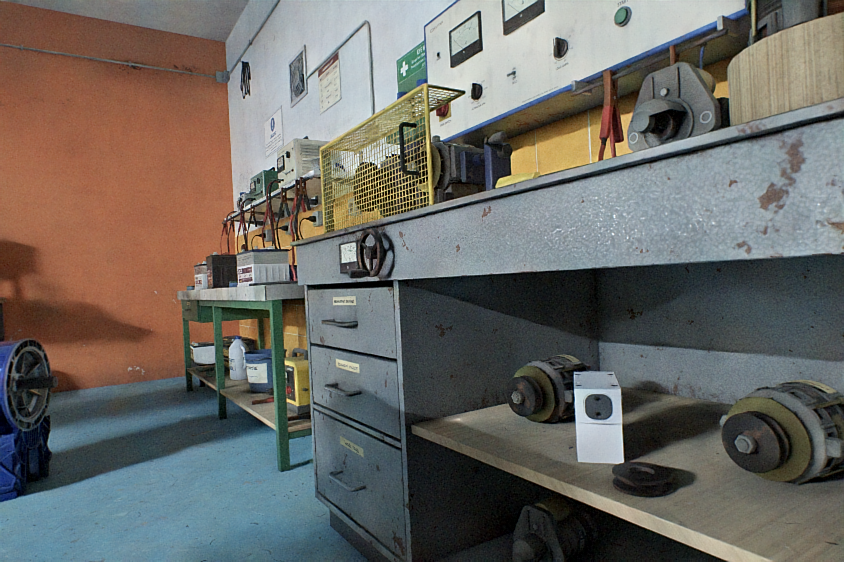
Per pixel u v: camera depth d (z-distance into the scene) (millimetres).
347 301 1364
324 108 3073
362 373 1310
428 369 1180
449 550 1198
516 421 1130
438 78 1781
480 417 1177
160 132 4623
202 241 4783
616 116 1173
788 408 722
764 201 511
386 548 1246
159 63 4632
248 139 4429
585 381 907
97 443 2669
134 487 2032
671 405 1198
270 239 3983
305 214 3391
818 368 1040
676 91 762
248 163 4461
